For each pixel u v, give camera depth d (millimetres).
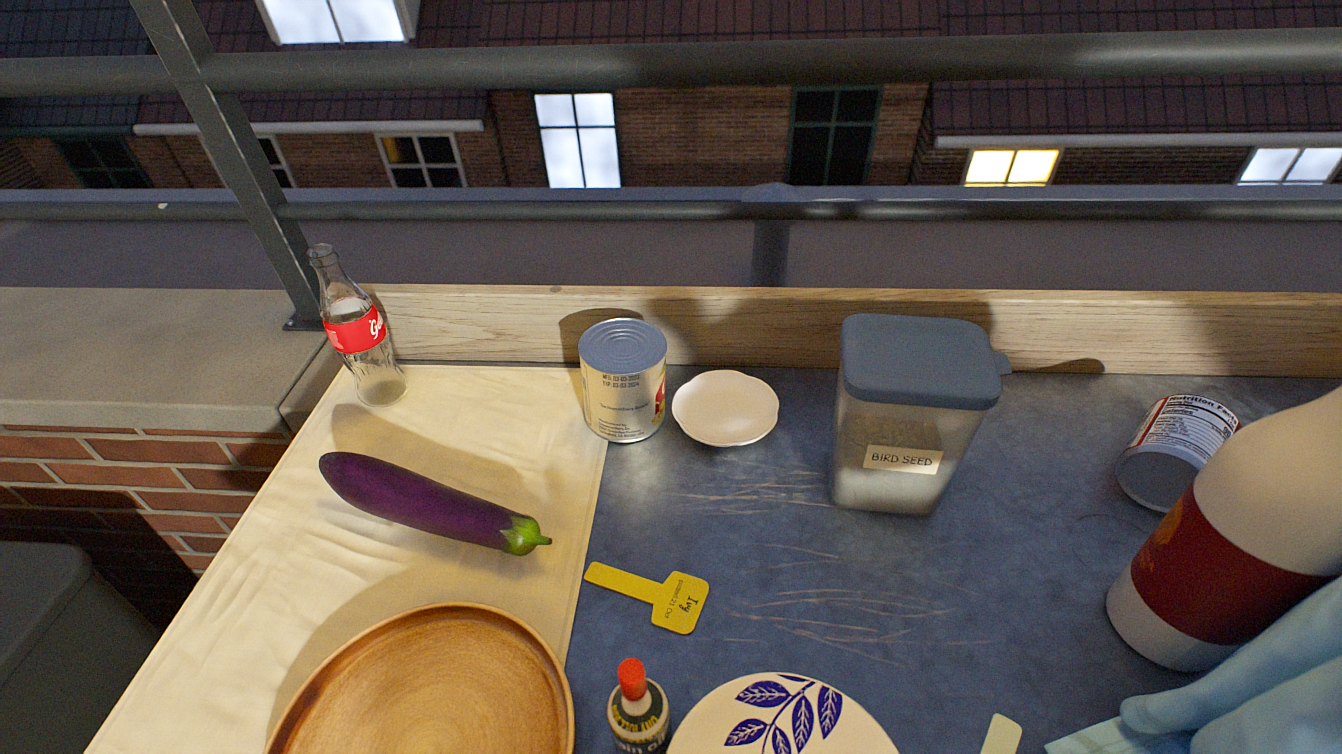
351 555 540
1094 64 639
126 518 1091
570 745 405
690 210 794
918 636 471
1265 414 613
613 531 548
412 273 2510
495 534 505
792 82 680
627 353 581
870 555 521
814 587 502
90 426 883
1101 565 506
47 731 819
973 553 518
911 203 773
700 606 493
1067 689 439
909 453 490
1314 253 2348
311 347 915
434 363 720
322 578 525
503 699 442
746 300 634
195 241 2769
